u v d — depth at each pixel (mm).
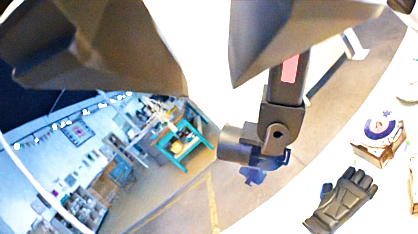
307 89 1922
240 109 1934
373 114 300
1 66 2243
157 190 3543
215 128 3876
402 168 201
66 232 3453
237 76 80
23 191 3233
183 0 1651
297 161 1520
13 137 3891
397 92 290
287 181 1436
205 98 1889
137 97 10131
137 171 6563
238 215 1542
